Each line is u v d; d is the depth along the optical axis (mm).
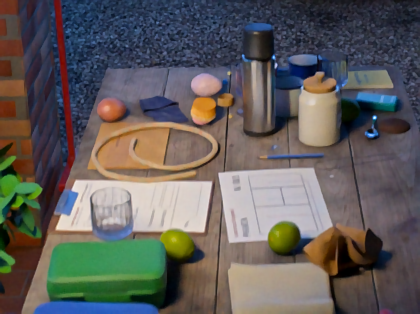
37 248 3524
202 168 2388
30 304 1909
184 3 5851
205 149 2476
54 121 3775
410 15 5646
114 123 2605
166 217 2181
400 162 2397
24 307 1901
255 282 1942
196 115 2576
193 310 1884
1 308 3210
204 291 1939
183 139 2527
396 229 2128
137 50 5204
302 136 2486
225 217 2184
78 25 5580
